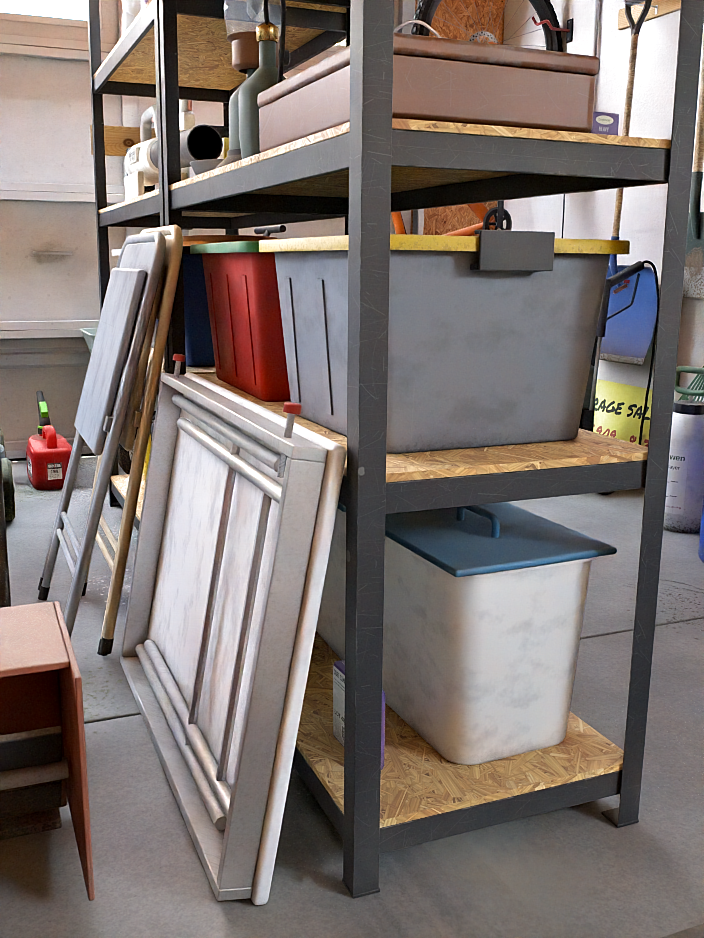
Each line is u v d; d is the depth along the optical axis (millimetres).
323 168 1135
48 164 3646
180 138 2163
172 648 1677
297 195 2069
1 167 3584
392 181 1691
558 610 1329
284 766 1155
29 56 3535
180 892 1213
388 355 1174
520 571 1270
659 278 3446
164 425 1796
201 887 1224
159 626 1784
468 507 1428
